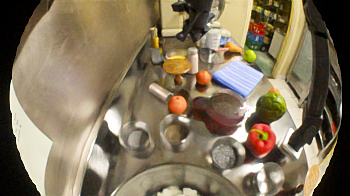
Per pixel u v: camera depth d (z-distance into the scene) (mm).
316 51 117
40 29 87
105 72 306
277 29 2305
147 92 468
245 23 1291
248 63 601
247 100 418
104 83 303
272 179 219
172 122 355
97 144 233
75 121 196
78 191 144
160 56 569
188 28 328
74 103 196
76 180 159
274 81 1846
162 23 876
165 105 419
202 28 332
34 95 101
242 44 1508
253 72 523
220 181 181
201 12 275
